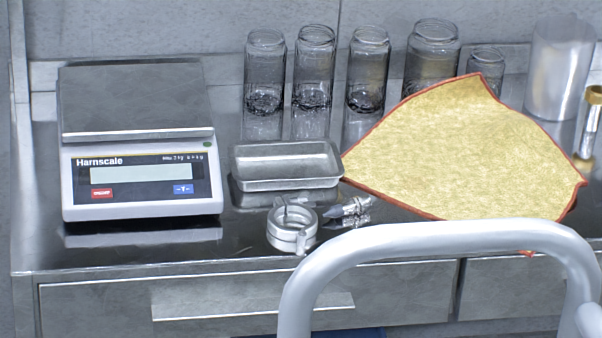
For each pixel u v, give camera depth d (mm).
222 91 2427
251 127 2342
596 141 2367
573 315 1070
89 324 2085
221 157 2266
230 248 2078
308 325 1032
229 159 2213
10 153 2242
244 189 2186
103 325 2090
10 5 2252
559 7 2490
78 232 2088
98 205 2082
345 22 2435
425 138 2337
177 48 2411
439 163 2280
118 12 2352
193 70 2277
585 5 2497
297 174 2233
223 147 2289
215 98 2408
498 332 2935
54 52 2377
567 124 2404
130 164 2120
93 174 2104
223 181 2213
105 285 2046
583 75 2539
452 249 1007
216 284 2080
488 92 2421
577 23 2516
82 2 2331
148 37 2389
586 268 1040
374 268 2112
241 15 2394
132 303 2075
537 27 2507
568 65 2539
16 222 2099
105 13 2349
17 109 2345
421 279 2141
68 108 2166
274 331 2154
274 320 2095
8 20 2268
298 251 2081
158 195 2101
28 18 2332
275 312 2087
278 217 2143
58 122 2186
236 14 2391
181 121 2155
